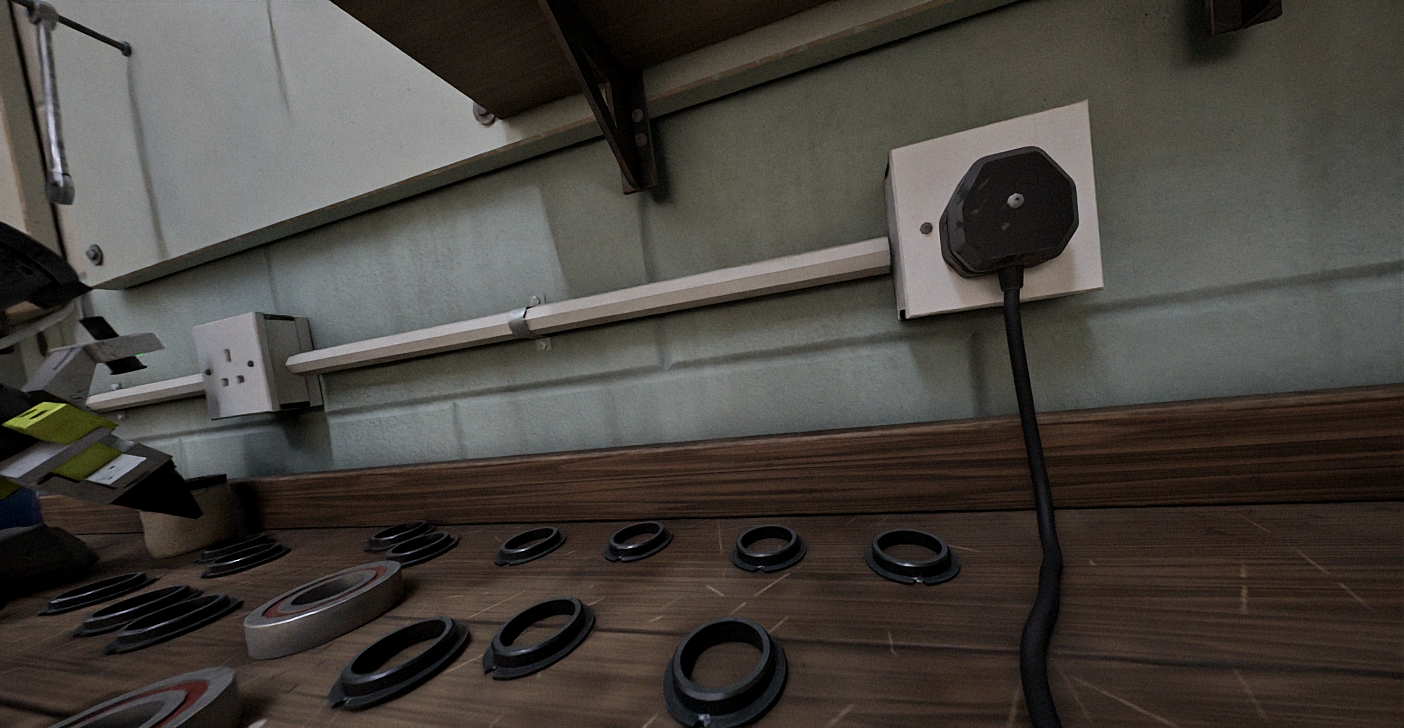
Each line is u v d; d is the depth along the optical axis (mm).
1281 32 175
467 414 310
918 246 187
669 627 146
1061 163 171
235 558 279
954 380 220
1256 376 187
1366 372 177
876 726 97
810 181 231
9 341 249
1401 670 94
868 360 231
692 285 231
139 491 275
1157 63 187
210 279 377
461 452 315
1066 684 102
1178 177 188
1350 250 175
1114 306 199
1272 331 184
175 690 125
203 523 327
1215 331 190
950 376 221
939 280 186
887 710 101
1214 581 132
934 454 207
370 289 326
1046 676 101
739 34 215
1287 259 181
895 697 105
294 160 308
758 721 103
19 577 271
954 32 207
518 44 202
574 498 267
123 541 385
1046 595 128
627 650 137
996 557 163
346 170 296
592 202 268
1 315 439
